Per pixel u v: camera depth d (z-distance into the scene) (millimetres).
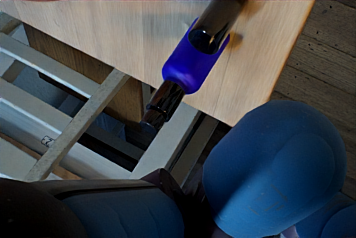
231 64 381
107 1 400
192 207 85
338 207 107
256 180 70
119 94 1289
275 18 311
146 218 57
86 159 1240
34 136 1267
